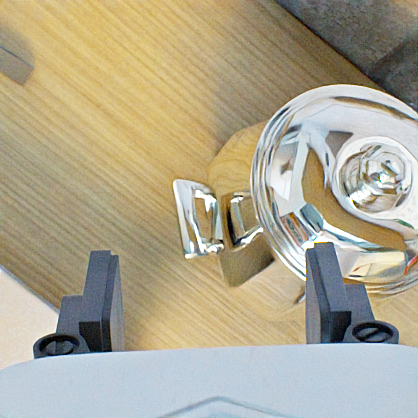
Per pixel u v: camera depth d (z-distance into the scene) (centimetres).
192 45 60.0
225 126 59.4
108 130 57.5
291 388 21.0
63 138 56.7
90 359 22.2
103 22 58.8
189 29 60.1
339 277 27.5
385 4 57.2
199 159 58.6
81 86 57.6
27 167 55.8
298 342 57.7
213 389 21.0
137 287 56.0
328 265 28.1
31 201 55.5
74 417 20.5
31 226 55.2
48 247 55.2
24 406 20.9
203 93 59.5
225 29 60.8
